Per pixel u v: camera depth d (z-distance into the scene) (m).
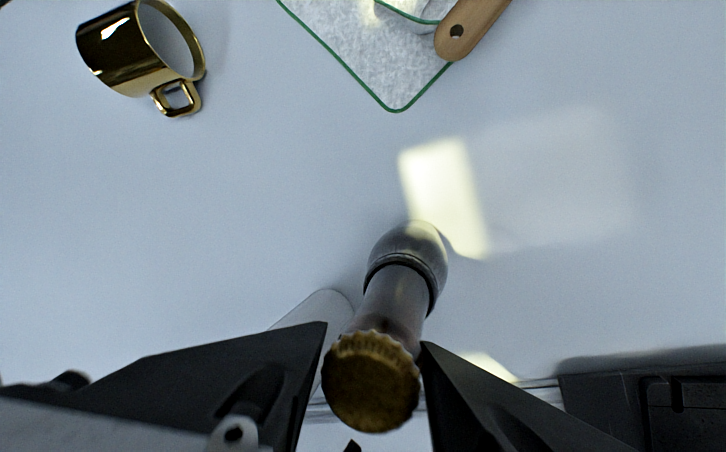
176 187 0.368
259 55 0.322
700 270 0.240
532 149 0.263
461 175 0.280
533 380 0.281
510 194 0.271
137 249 0.395
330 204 0.317
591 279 0.260
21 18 0.409
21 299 0.469
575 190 0.257
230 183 0.347
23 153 0.435
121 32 0.267
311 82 0.310
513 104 0.263
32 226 0.445
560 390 0.255
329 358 0.074
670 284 0.246
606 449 0.050
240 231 0.350
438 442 0.070
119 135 0.384
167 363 0.051
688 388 0.219
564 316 0.269
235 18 0.325
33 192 0.437
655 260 0.247
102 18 0.273
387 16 0.281
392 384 0.068
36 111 0.419
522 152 0.265
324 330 0.089
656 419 0.227
